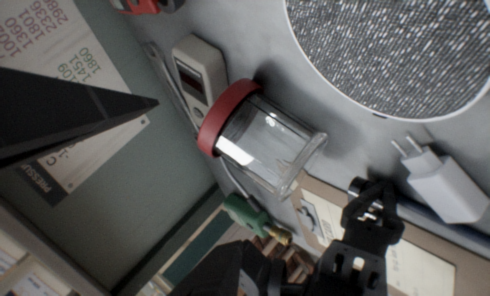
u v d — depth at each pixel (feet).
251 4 1.324
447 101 1.005
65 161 2.119
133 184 2.456
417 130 1.211
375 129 1.335
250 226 2.610
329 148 1.597
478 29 0.826
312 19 1.113
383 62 1.058
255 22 1.373
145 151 2.443
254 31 1.410
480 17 0.818
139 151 2.414
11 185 1.979
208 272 0.386
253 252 1.310
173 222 2.770
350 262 1.176
